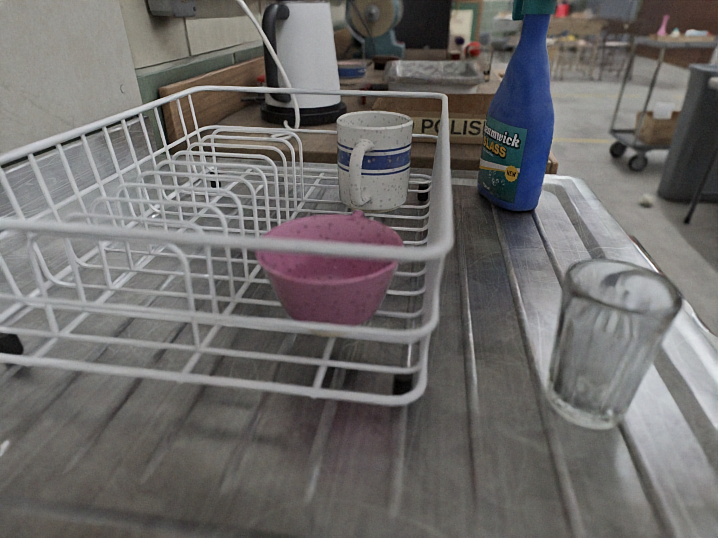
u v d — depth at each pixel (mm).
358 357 343
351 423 290
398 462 263
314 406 302
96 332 369
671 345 347
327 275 359
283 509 242
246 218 498
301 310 293
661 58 3086
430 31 2347
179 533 226
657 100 5794
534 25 503
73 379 322
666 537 231
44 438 282
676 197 2957
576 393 313
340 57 1959
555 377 326
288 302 294
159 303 403
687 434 285
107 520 232
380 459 268
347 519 238
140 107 491
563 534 232
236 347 353
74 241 504
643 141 3516
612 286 425
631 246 480
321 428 283
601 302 406
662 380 325
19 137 523
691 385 312
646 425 291
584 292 420
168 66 807
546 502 246
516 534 232
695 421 291
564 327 376
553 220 555
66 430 287
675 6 8742
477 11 9213
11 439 279
